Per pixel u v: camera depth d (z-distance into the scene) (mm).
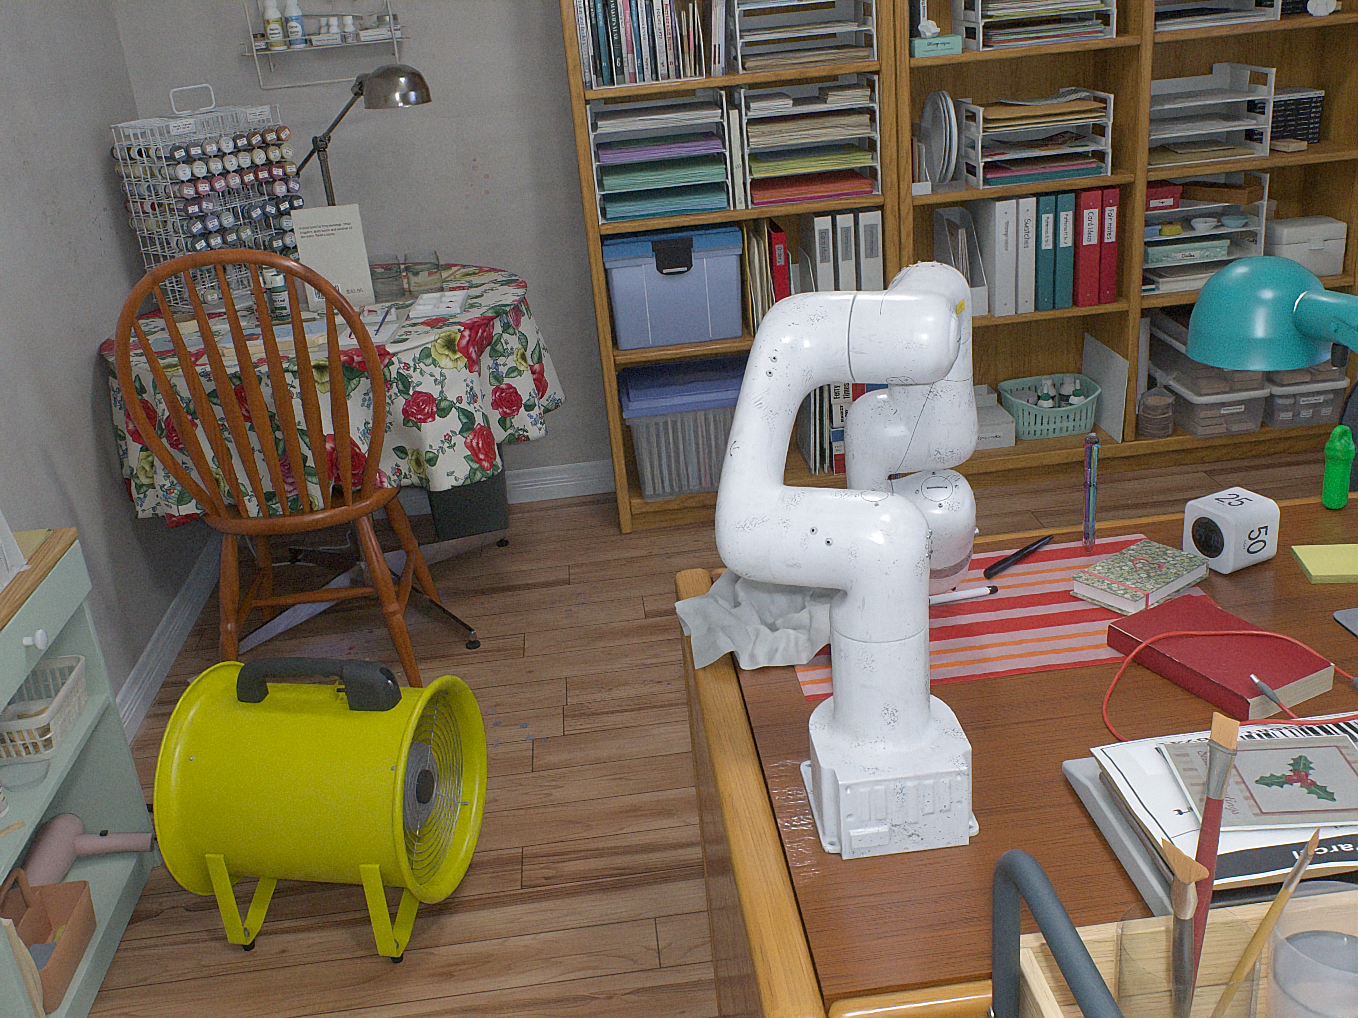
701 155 3469
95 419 2843
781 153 3419
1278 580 1446
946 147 3289
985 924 991
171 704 2925
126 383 2511
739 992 1268
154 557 3105
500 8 3348
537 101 3441
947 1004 924
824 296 1146
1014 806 1119
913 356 1109
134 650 2911
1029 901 741
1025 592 1471
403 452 2793
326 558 3434
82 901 2062
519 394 2964
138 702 2863
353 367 2648
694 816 2377
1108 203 3362
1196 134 3588
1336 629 1339
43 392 2593
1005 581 1499
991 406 3734
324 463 2638
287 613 3140
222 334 2916
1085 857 1051
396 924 2122
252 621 3274
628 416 3381
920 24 3196
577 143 3167
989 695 1283
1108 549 1551
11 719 2180
